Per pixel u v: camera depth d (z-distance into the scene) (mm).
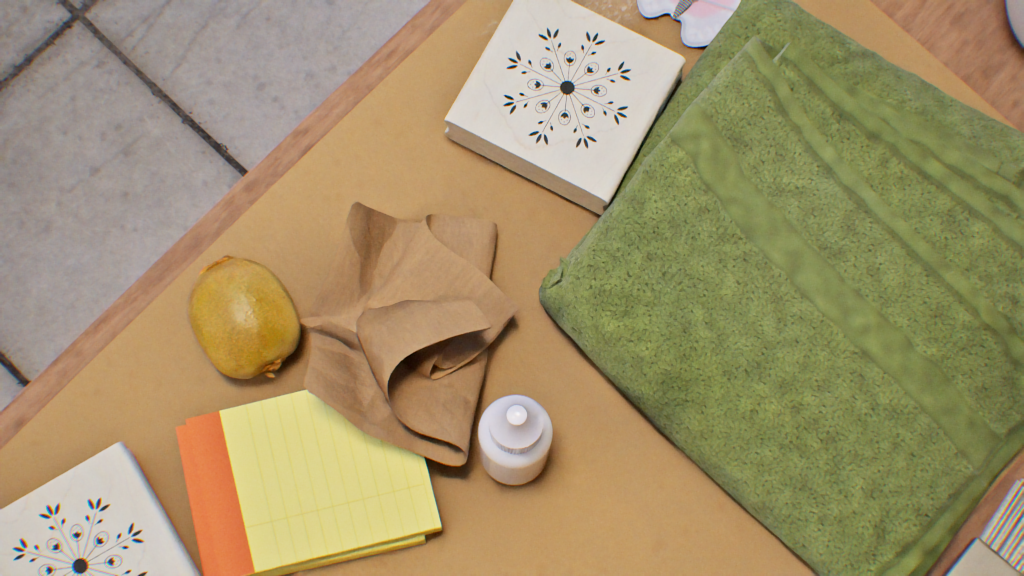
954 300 885
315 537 855
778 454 864
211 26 1836
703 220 890
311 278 913
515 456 831
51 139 1801
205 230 920
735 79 896
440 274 889
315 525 856
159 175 1794
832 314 882
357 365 871
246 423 868
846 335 880
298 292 911
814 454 862
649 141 914
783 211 895
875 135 911
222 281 867
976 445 879
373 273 905
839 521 864
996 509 892
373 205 924
